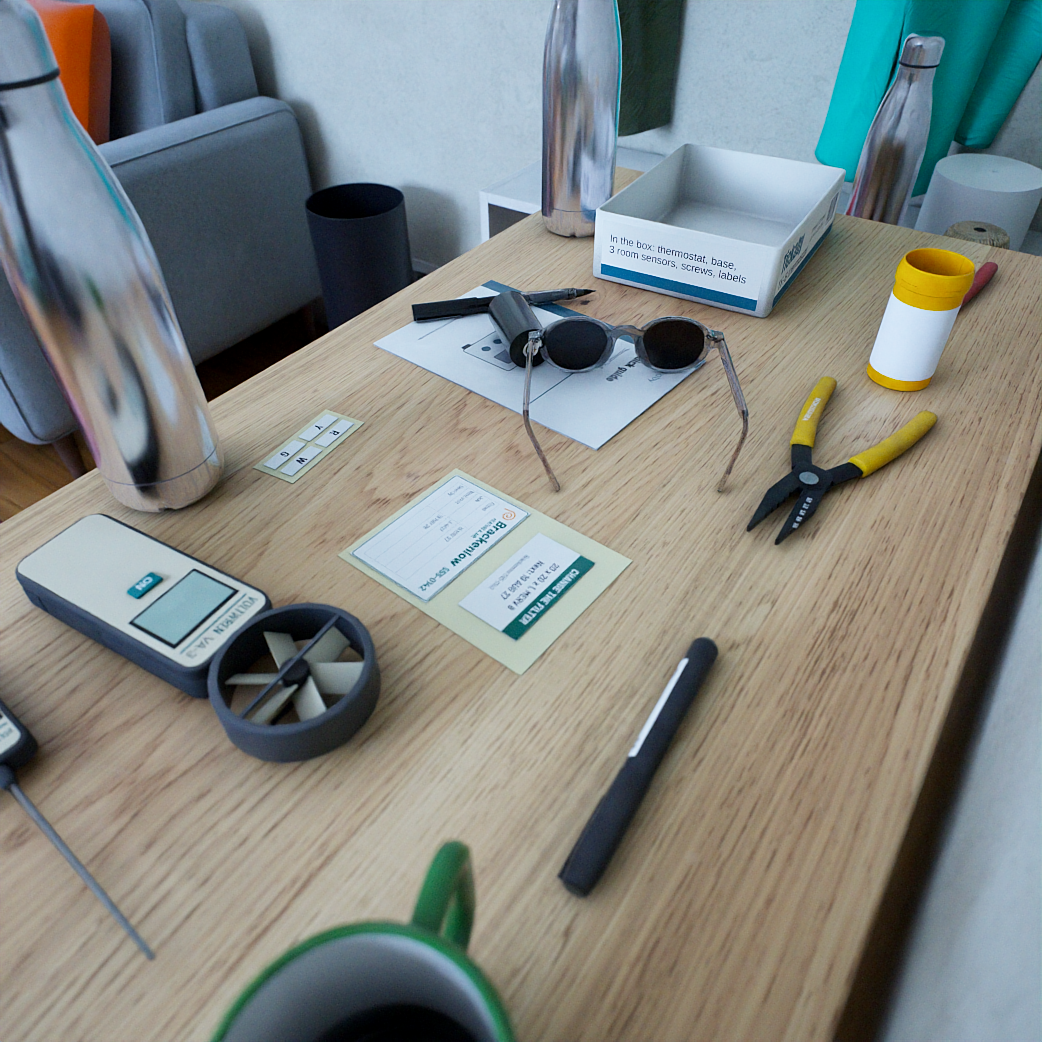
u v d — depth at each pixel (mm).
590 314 651
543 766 349
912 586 425
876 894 307
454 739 360
